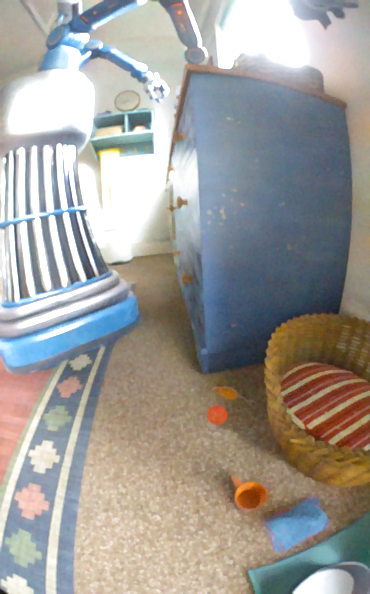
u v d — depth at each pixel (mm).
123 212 2019
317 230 460
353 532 99
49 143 429
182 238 832
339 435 246
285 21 435
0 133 302
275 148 379
